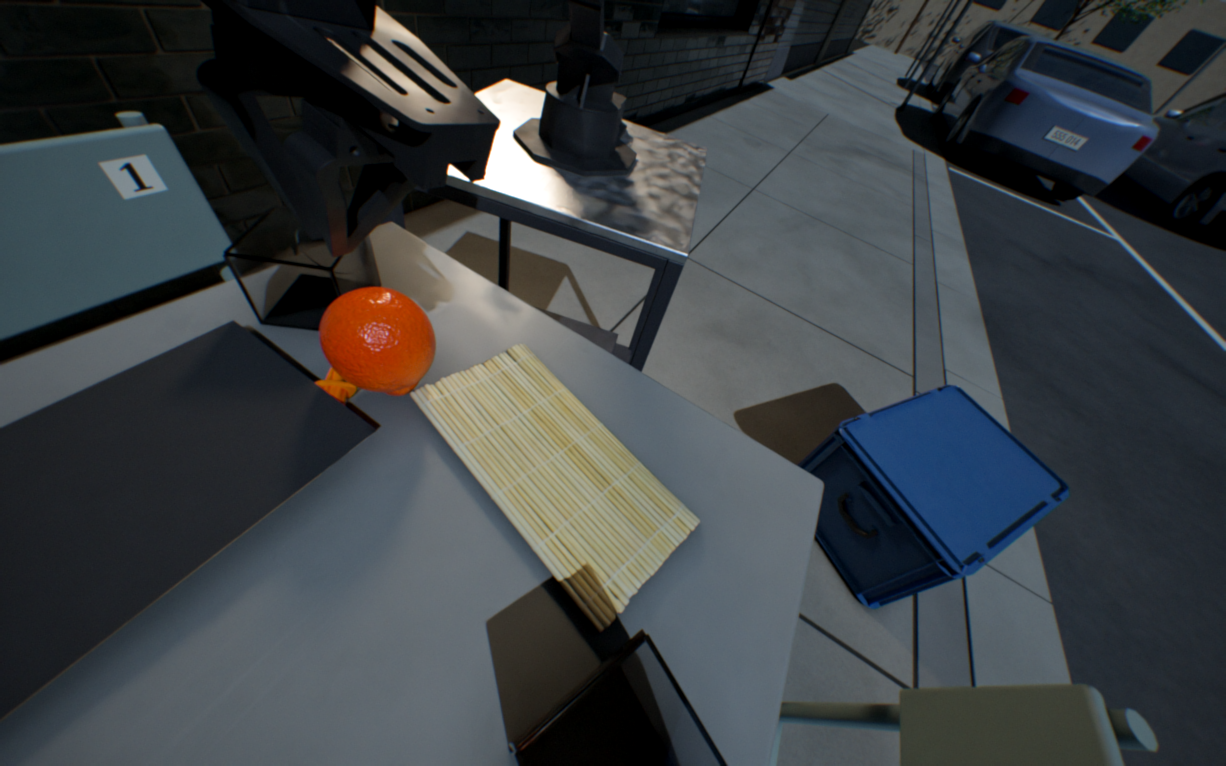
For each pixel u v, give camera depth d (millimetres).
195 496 255
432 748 221
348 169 1458
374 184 198
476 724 232
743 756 251
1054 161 4823
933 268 2809
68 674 208
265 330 369
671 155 813
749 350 1711
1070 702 259
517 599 277
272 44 150
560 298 1638
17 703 189
